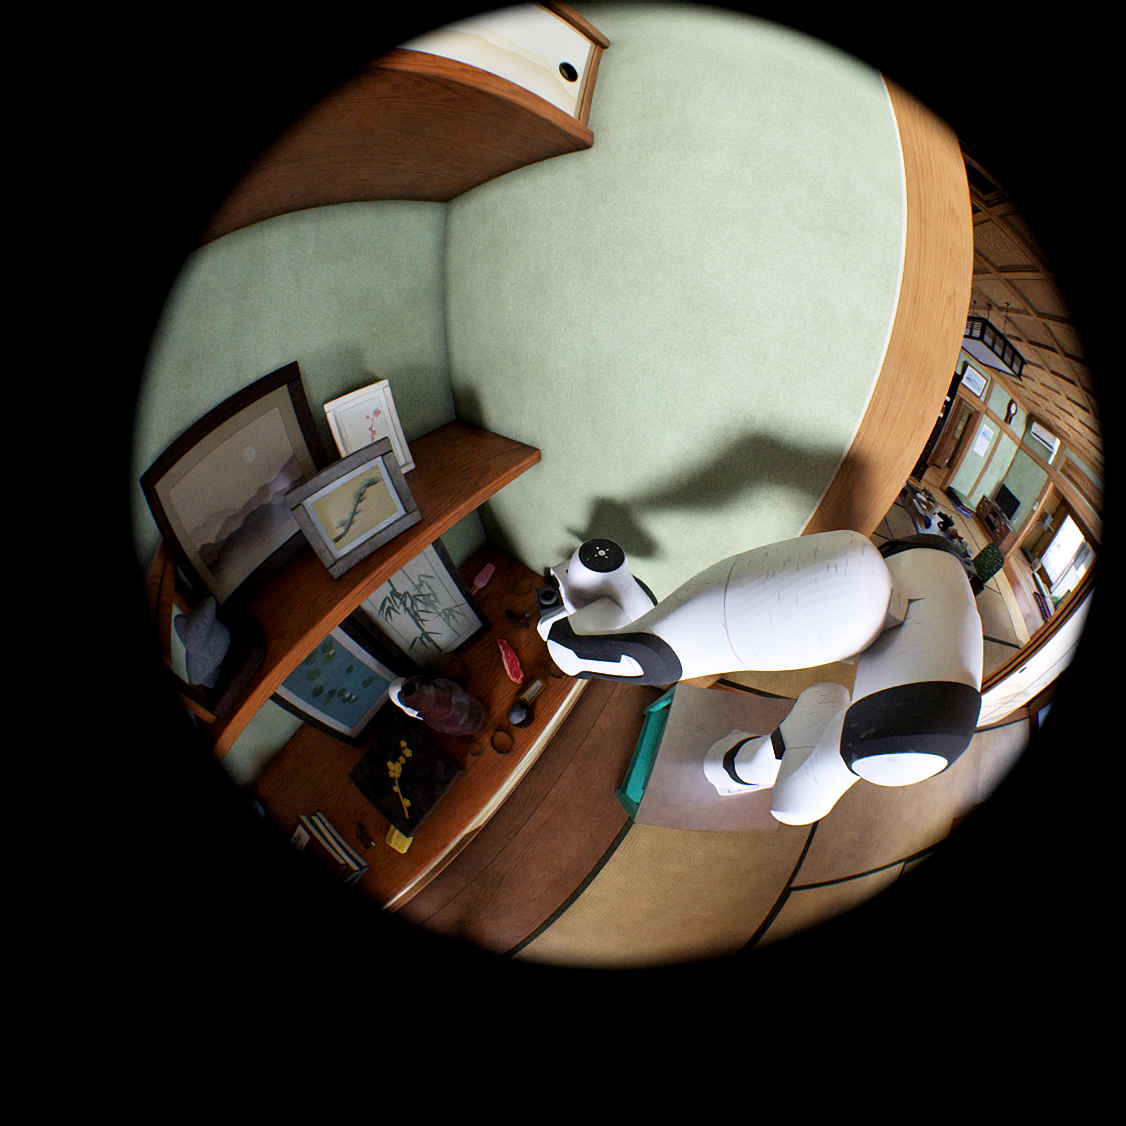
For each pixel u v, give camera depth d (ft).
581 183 0.826
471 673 1.865
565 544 2.307
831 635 0.384
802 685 3.138
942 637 0.217
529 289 1.272
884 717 0.207
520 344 1.492
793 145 0.366
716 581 0.686
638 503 1.700
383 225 0.821
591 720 2.847
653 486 1.584
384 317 1.222
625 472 1.626
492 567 2.805
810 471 1.110
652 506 1.662
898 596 0.368
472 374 1.810
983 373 5.237
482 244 1.205
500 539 2.899
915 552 0.431
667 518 1.655
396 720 1.170
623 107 0.471
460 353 1.761
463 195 1.019
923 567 0.377
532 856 1.047
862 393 0.827
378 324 1.207
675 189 0.721
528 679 1.934
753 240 0.735
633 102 0.437
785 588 0.490
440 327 1.669
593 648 0.875
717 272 0.878
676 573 1.867
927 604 0.299
